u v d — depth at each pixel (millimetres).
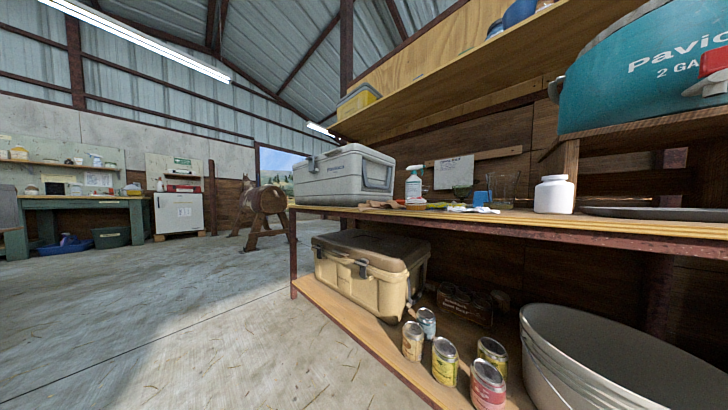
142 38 1324
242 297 967
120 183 2248
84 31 2052
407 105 824
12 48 1754
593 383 273
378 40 2405
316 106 4004
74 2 1109
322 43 2571
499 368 394
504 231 285
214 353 612
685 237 180
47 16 1891
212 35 2714
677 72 257
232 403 462
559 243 616
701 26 243
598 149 394
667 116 263
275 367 562
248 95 3406
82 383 510
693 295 454
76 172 2010
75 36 1982
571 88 373
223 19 2423
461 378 422
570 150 334
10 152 1708
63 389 494
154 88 2484
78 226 2043
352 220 1420
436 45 895
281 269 1364
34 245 1722
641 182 401
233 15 2396
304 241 2308
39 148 1843
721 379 272
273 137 3816
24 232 1561
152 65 2460
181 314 821
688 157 370
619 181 422
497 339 541
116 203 1928
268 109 3718
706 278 441
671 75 260
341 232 1055
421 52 953
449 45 851
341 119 1063
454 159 825
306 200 892
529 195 667
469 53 534
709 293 439
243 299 948
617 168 527
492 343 432
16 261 1517
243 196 2394
